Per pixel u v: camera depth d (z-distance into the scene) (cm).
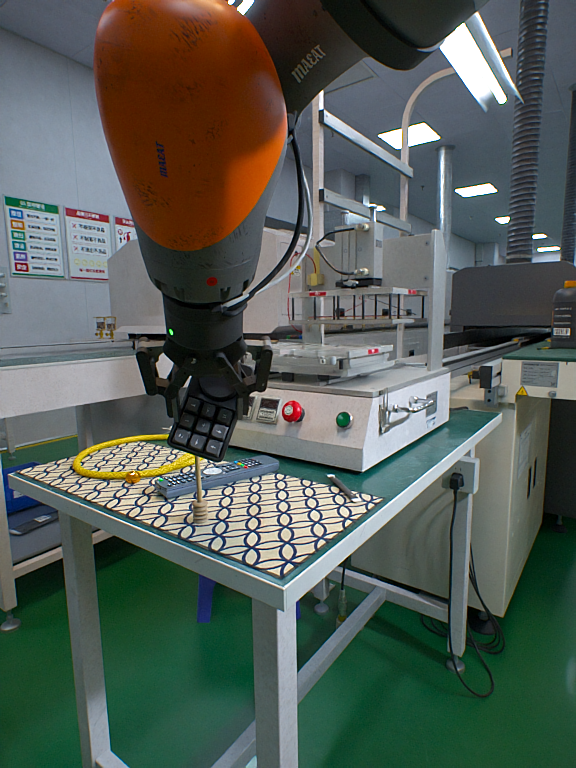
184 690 126.6
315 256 118.2
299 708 120.2
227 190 31.3
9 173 356.9
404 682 128.2
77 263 405.9
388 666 134.2
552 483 210.9
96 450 92.9
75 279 405.2
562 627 149.7
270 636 54.6
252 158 30.8
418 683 127.8
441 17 24.5
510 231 247.2
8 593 150.6
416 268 103.3
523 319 238.9
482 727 113.9
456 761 105.3
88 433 263.1
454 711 118.6
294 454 84.0
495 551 138.4
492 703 120.8
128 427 253.1
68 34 354.3
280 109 31.5
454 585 128.2
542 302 232.8
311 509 63.2
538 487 184.4
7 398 141.3
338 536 55.5
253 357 48.2
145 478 76.6
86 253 411.9
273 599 45.9
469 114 506.8
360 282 107.0
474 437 101.1
